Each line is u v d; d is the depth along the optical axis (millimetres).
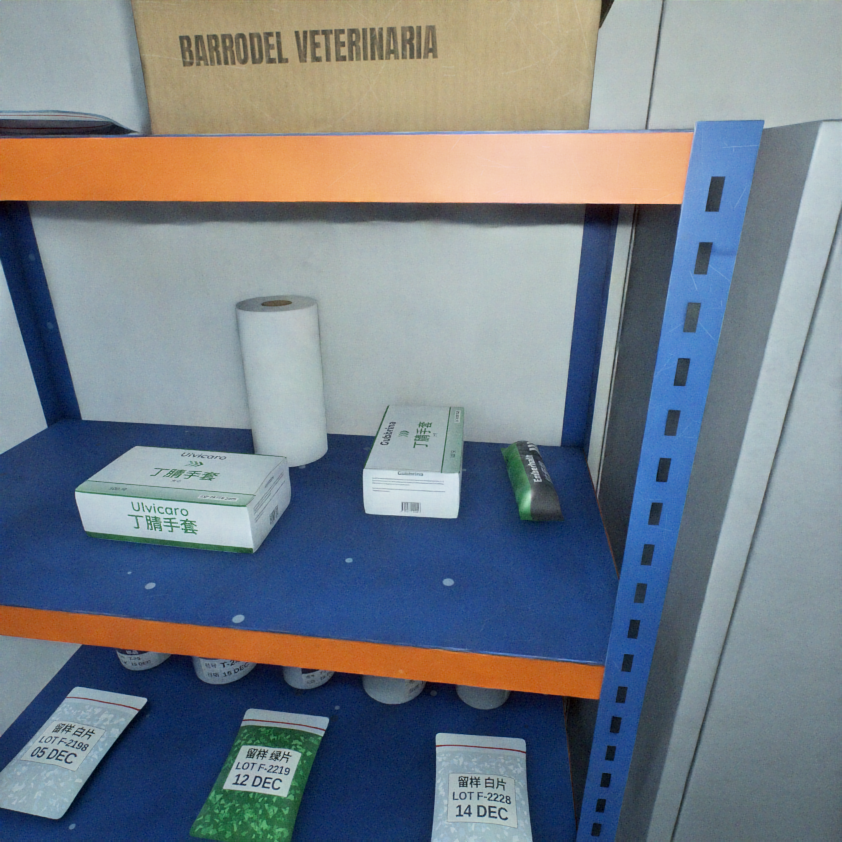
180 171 392
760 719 509
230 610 576
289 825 779
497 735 920
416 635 544
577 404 886
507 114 451
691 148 345
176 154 388
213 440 935
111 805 820
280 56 463
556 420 907
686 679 503
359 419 952
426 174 372
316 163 378
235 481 681
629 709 524
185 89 486
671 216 614
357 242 840
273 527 708
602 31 701
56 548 670
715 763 536
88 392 1001
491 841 753
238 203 840
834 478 413
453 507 717
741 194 351
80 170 400
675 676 527
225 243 866
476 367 890
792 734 511
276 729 903
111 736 899
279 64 466
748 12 676
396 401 931
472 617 566
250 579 619
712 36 689
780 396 395
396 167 373
